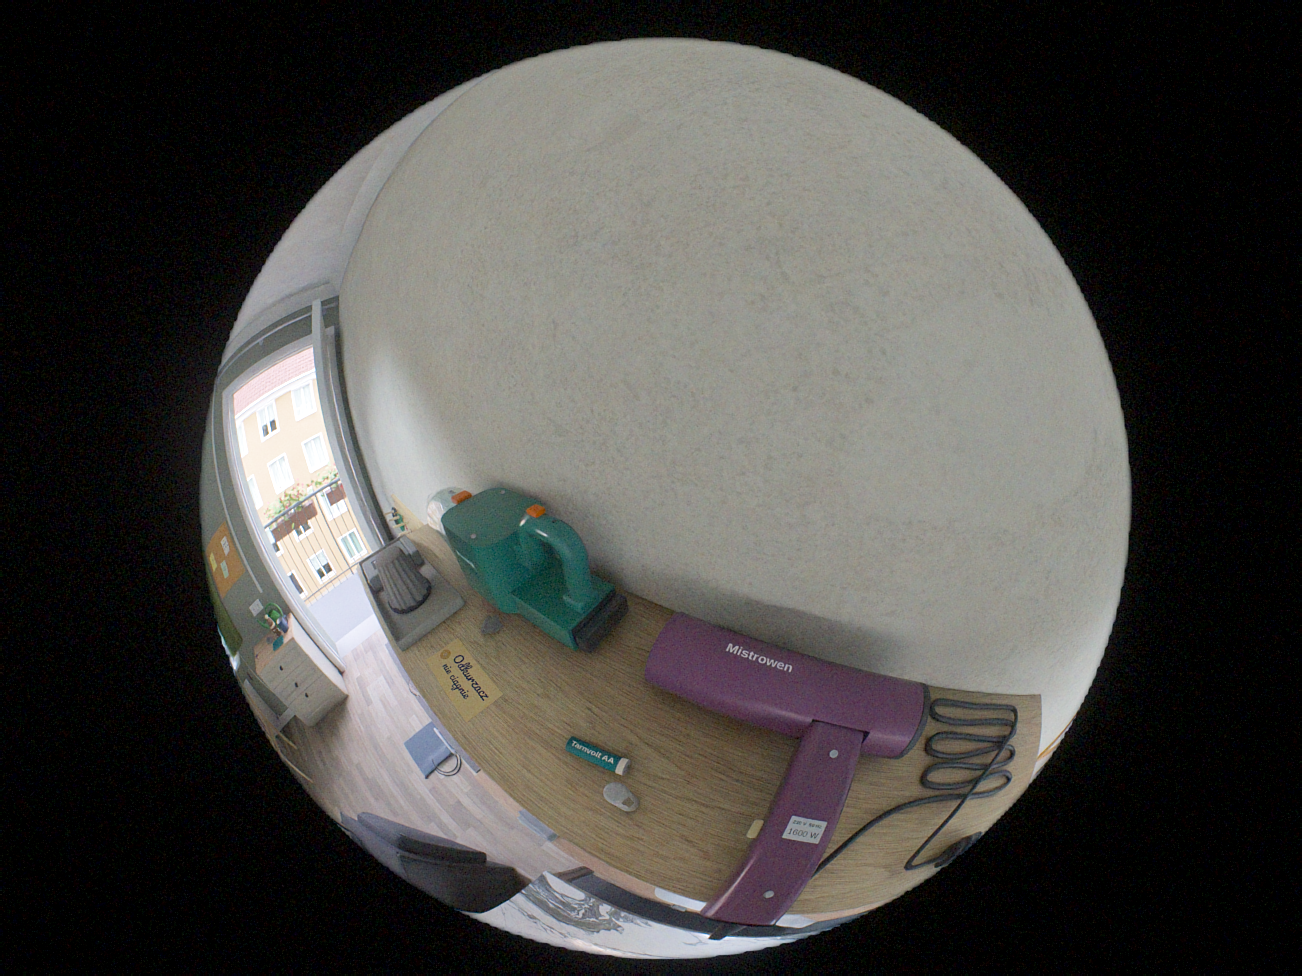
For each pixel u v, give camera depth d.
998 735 0.104
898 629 0.199
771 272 0.147
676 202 0.146
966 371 0.111
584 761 0.177
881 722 0.138
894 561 0.183
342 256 0.573
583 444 0.285
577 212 0.177
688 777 0.168
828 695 0.163
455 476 0.490
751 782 0.159
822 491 0.194
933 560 0.165
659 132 0.113
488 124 0.130
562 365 0.257
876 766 0.145
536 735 0.192
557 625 0.260
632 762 0.179
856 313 0.135
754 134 0.093
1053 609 0.099
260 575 0.697
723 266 0.158
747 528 0.236
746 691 0.182
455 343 0.331
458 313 0.303
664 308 0.191
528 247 0.213
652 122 0.108
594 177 0.154
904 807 0.096
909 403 0.140
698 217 0.147
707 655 0.203
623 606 0.297
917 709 0.133
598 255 0.191
